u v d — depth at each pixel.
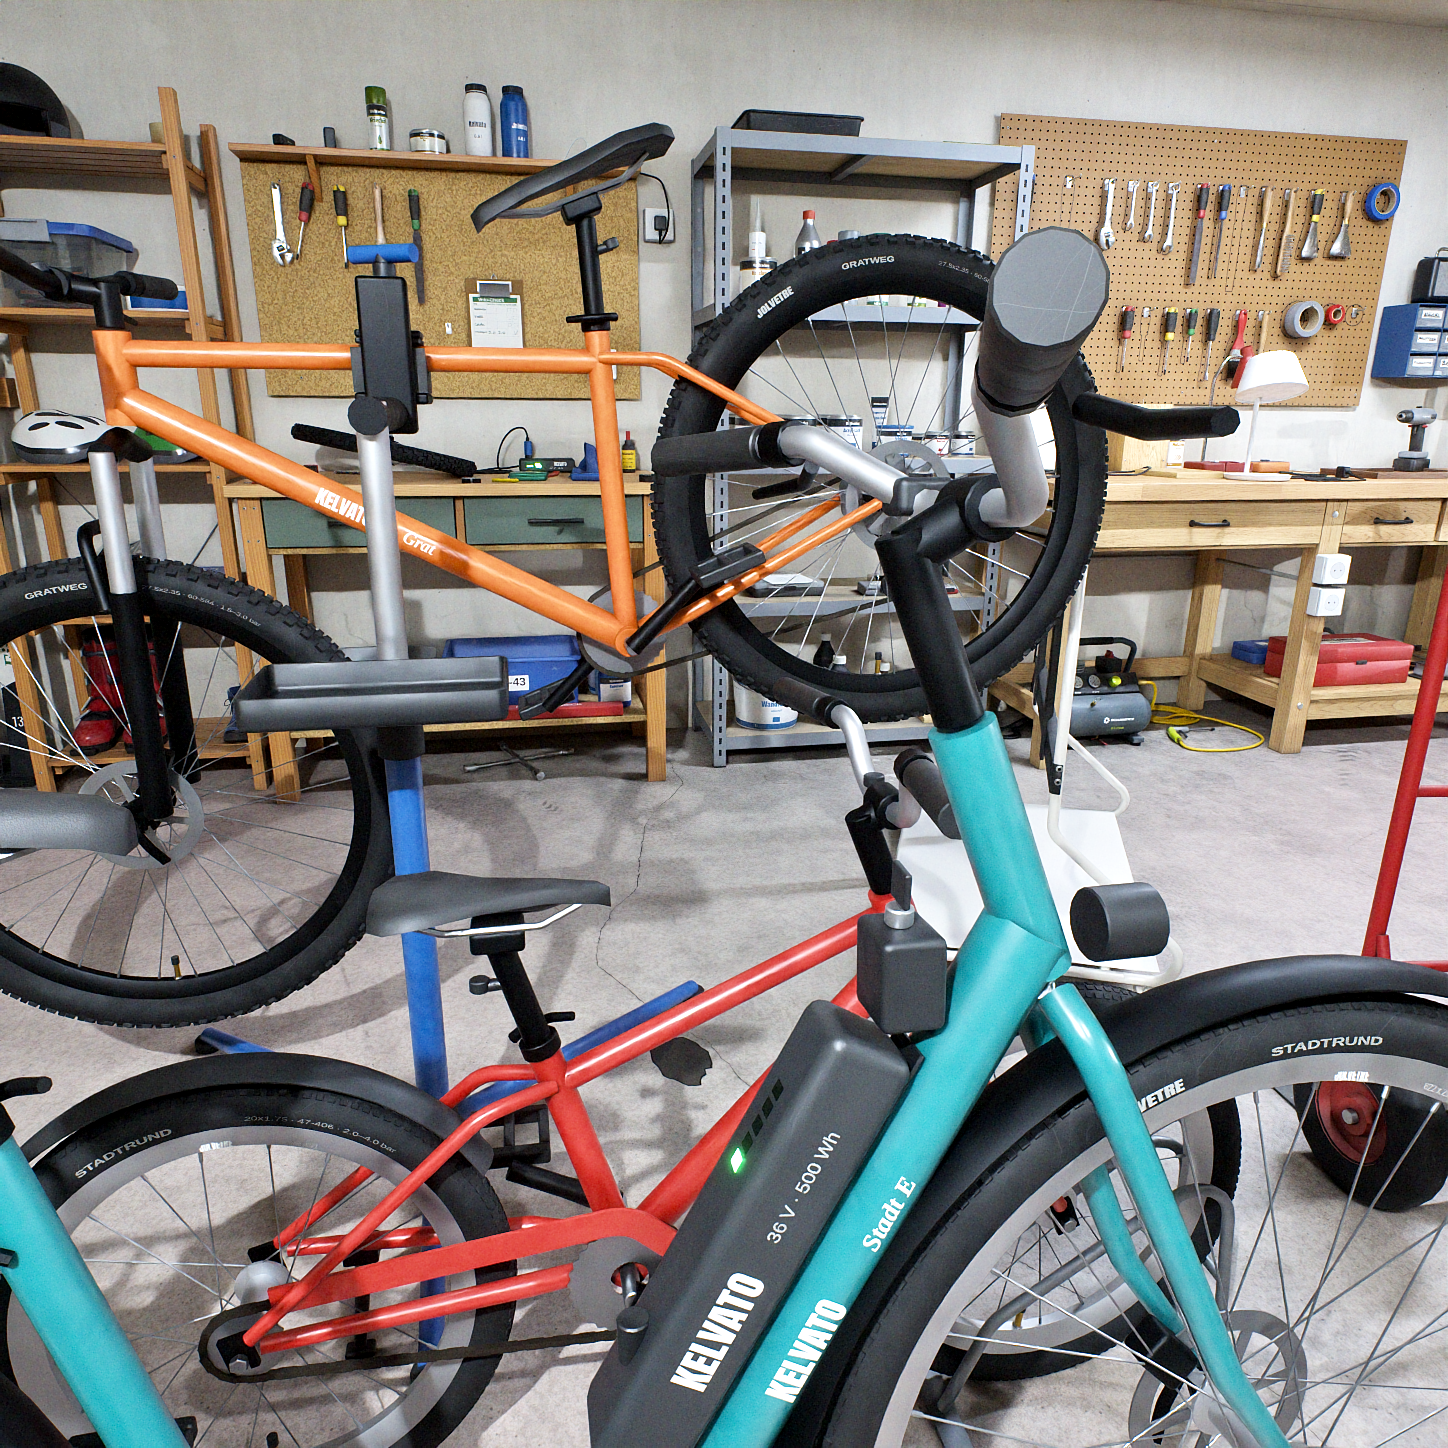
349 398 3.119
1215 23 3.288
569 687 1.581
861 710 1.586
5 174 2.789
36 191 2.814
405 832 1.240
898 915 0.626
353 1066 0.976
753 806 2.934
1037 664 2.379
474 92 2.859
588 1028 1.889
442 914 0.904
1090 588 3.794
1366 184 3.519
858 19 3.084
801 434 0.695
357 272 2.991
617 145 1.254
